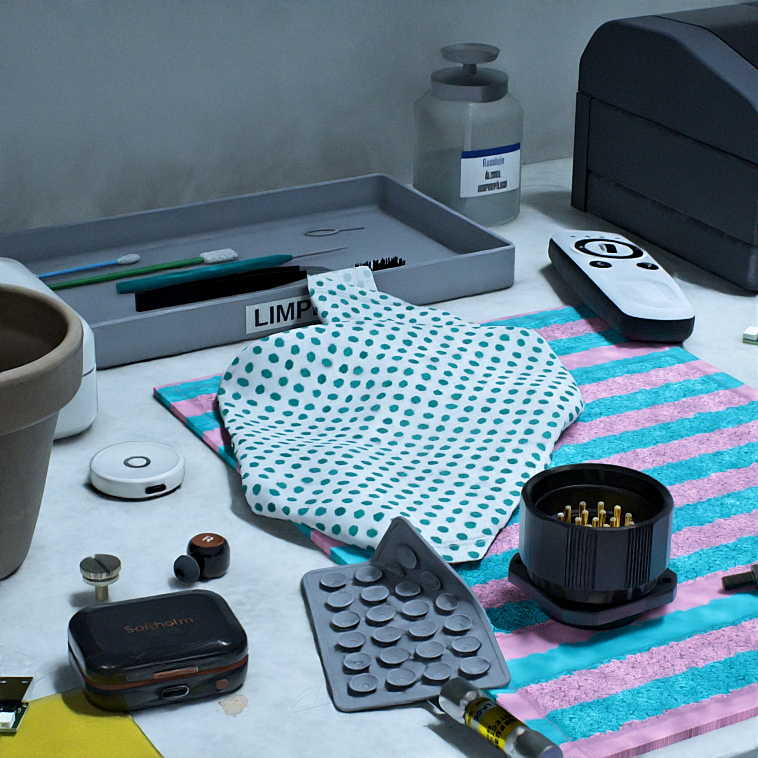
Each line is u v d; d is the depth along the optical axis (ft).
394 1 3.915
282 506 2.640
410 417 2.896
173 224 3.681
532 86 4.154
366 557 2.569
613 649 2.363
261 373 2.977
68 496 2.755
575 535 2.325
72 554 2.600
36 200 3.688
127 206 3.786
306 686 2.308
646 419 2.973
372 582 2.497
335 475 2.699
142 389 3.097
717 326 3.359
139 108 3.725
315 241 3.704
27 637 2.405
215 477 2.813
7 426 2.355
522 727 2.134
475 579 2.518
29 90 3.603
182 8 3.695
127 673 2.220
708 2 4.305
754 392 3.070
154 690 2.242
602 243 3.512
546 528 2.345
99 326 3.130
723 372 3.141
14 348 2.609
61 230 3.572
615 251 3.470
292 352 2.993
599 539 2.318
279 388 2.979
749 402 3.034
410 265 3.389
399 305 3.308
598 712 2.237
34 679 2.318
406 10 3.936
